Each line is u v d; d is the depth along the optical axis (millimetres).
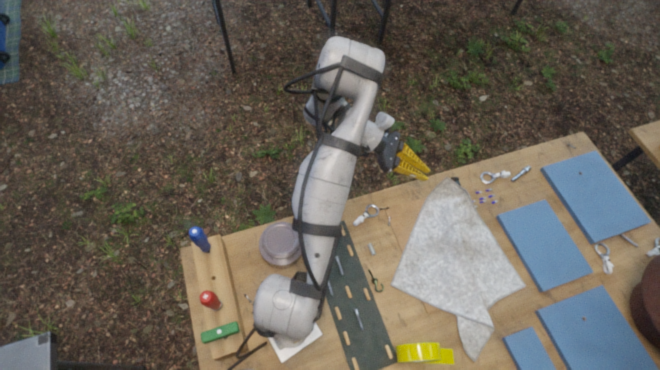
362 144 982
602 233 1057
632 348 917
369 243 1015
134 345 1567
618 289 1003
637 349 916
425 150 2099
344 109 947
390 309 949
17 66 2232
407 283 977
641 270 1031
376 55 620
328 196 612
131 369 1414
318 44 2446
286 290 627
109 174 1872
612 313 954
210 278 895
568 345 913
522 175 1156
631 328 939
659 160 1208
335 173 613
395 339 917
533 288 993
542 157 1191
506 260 1021
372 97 623
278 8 2591
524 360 892
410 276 984
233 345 829
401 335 922
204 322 914
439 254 1014
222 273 901
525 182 1144
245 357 875
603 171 1156
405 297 965
